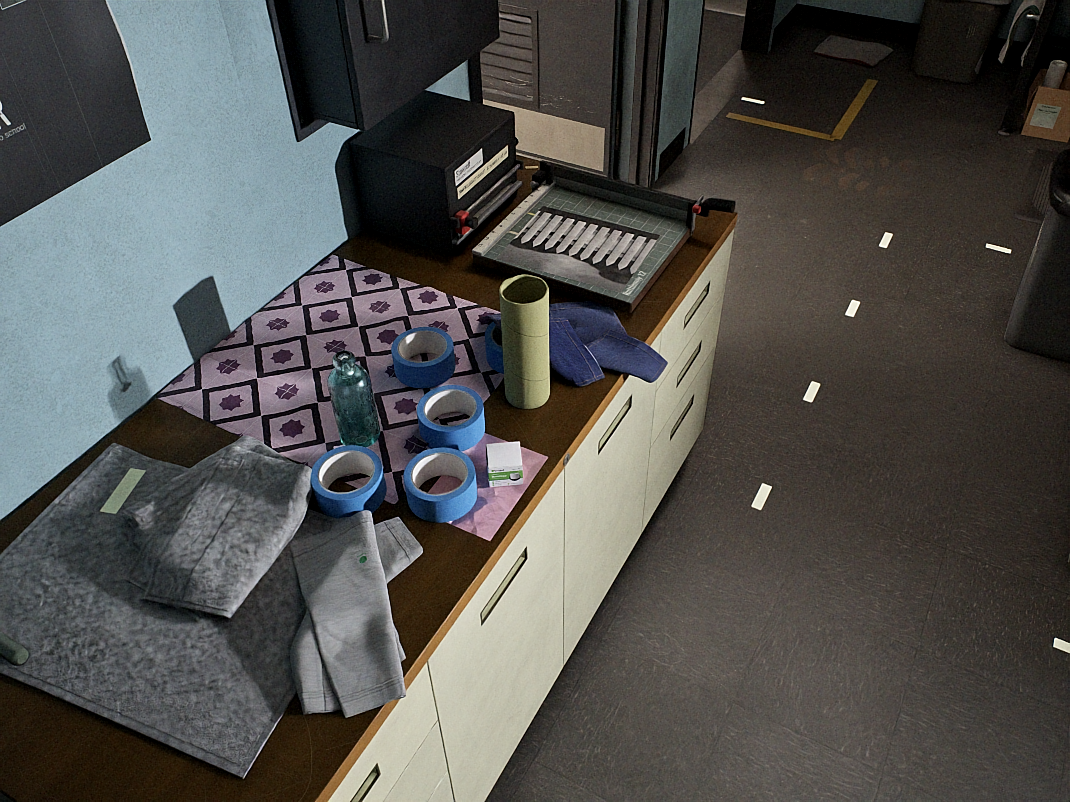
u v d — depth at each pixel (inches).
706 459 92.92
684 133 137.17
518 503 51.64
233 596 46.28
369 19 57.54
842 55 162.66
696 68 132.46
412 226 69.35
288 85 60.07
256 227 62.15
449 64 67.06
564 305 64.60
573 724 72.45
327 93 60.44
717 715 72.79
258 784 40.21
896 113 147.12
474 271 68.06
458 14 65.99
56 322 50.53
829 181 132.13
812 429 95.76
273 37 57.83
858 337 106.52
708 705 73.43
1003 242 120.12
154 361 57.92
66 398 52.82
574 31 118.82
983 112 146.85
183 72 52.57
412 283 67.03
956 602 80.05
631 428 66.32
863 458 92.64
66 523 50.95
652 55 117.86
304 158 64.15
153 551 48.26
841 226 123.55
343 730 41.97
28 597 47.40
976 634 77.71
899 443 94.07
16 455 51.07
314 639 44.47
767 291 113.27
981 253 118.39
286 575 48.12
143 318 55.96
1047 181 130.81
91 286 51.80
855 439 94.60
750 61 162.20
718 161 136.89
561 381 59.03
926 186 130.66
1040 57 157.16
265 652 44.80
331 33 57.05
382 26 56.72
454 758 55.05
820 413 97.47
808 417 97.06
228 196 58.90
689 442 86.87
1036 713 72.45
